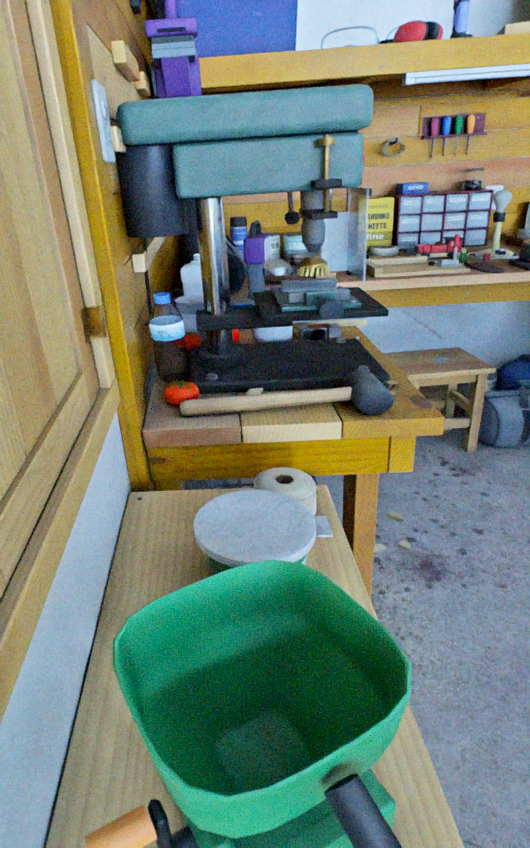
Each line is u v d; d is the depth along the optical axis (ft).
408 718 1.567
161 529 2.465
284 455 2.836
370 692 1.233
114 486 2.490
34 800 1.307
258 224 4.891
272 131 2.635
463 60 4.871
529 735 3.629
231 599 1.405
